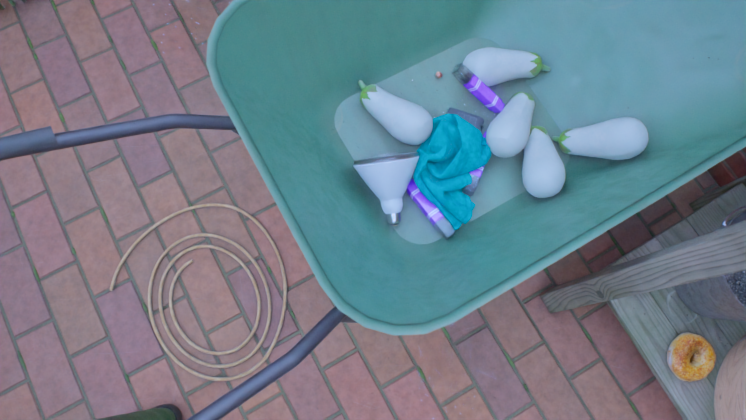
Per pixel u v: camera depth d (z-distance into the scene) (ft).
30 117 4.488
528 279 4.273
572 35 3.380
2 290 4.076
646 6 3.129
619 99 3.267
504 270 2.468
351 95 3.457
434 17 3.407
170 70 4.668
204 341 4.036
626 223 4.441
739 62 2.898
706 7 2.961
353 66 3.366
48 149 2.692
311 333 2.757
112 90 4.591
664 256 2.548
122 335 4.021
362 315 2.304
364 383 3.999
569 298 3.742
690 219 3.775
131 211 4.297
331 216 2.743
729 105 2.890
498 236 2.932
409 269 2.944
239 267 4.216
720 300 3.161
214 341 4.040
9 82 4.578
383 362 4.048
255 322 4.068
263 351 4.043
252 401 3.931
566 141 3.246
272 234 4.290
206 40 4.776
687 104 3.042
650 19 3.125
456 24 3.535
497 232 3.001
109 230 4.255
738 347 3.462
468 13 3.523
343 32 3.151
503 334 4.142
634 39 3.184
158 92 4.604
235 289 4.154
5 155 2.585
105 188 4.341
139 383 3.930
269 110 2.868
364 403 3.960
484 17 3.578
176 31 4.781
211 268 4.195
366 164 2.983
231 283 4.169
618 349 4.145
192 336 4.043
